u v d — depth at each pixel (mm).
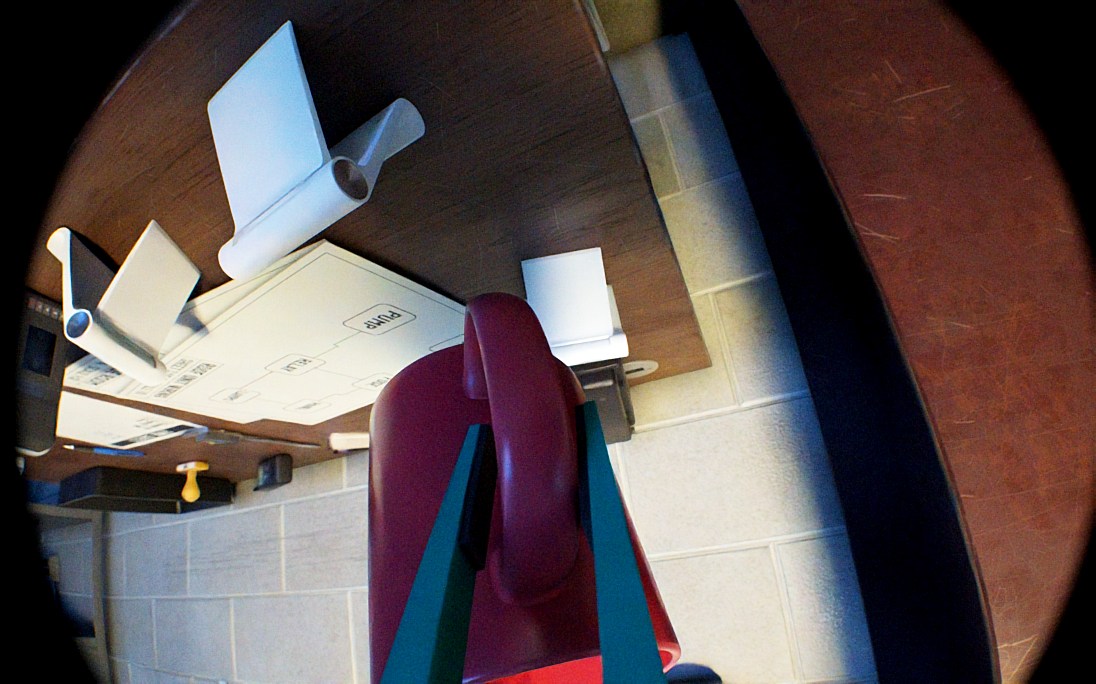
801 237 741
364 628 909
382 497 129
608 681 56
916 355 282
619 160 298
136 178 238
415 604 72
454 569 77
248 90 193
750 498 701
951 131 313
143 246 269
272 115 190
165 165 236
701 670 673
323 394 621
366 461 994
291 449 888
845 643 610
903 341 288
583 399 163
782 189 769
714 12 886
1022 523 231
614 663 57
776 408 715
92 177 225
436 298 423
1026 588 220
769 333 741
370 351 513
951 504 483
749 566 682
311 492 1036
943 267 290
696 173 847
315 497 1036
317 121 184
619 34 938
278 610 1006
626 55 968
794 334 716
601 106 255
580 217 349
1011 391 253
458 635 73
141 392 509
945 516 506
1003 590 225
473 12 194
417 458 127
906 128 328
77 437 635
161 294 298
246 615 1042
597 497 80
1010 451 244
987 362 263
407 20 192
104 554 1369
